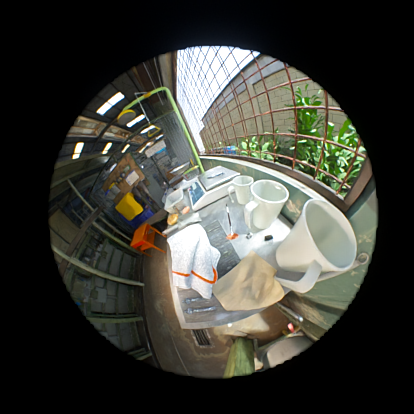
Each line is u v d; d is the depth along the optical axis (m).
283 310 0.162
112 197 0.894
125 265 0.956
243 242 0.280
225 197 0.489
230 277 0.206
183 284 0.203
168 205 0.556
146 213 1.636
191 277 0.221
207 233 0.356
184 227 0.390
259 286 0.155
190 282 0.219
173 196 0.641
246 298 0.140
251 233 0.276
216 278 0.210
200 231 0.348
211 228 0.367
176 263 0.267
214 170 0.577
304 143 0.622
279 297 0.090
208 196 0.439
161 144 0.909
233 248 0.275
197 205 0.450
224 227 0.353
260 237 0.267
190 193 0.575
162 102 0.659
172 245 0.311
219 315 0.121
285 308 0.157
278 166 0.252
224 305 0.142
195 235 0.308
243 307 0.119
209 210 0.457
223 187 0.435
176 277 0.236
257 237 0.272
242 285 0.174
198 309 0.139
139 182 1.017
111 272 0.532
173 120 1.216
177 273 0.234
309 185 0.151
